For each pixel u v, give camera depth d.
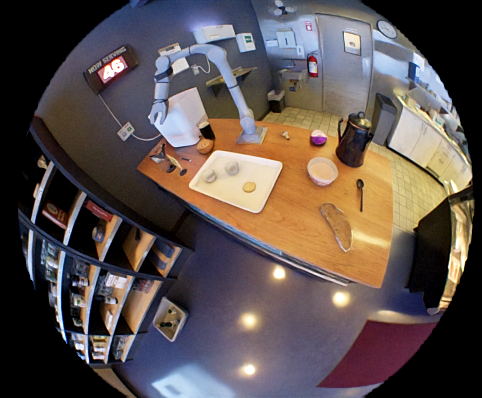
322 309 0.879
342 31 0.616
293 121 2.183
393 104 0.939
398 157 1.324
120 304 0.672
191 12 0.418
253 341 0.858
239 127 0.813
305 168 0.552
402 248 0.826
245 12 0.765
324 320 0.814
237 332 0.934
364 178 0.459
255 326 0.941
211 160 0.697
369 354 0.365
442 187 0.706
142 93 0.715
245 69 1.332
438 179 0.739
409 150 1.068
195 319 1.056
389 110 0.966
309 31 0.907
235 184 0.589
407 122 0.824
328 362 0.523
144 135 0.917
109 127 0.620
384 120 1.152
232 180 0.603
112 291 0.744
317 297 0.952
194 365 0.725
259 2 0.603
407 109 0.690
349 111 1.842
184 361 0.754
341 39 0.768
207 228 1.556
